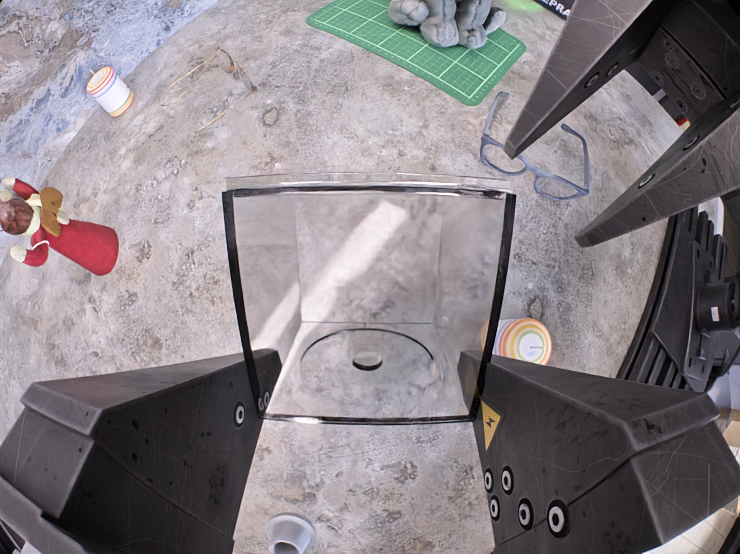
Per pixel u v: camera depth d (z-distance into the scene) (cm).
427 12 31.4
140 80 34.6
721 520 96.4
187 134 32.9
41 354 27.9
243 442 8.5
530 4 39.9
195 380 6.3
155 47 35.5
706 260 26.8
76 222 24.7
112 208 31.3
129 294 29.8
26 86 19.6
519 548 5.0
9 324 28.1
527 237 31.9
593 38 5.3
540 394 5.7
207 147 32.6
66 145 32.6
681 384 26.6
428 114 33.9
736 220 134.8
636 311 31.1
